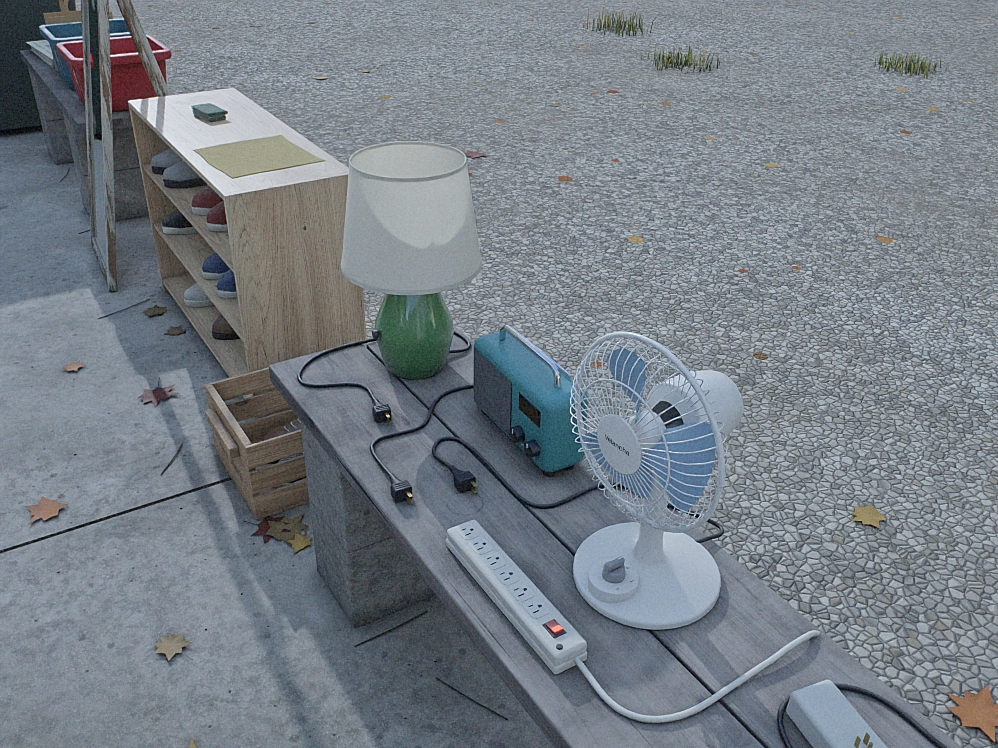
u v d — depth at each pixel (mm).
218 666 1739
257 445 2005
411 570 1832
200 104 2658
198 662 1746
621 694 1168
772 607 1300
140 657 1755
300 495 2129
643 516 1250
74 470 2245
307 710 1657
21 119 4478
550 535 1423
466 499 1494
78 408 2476
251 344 2310
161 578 1935
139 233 3496
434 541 1407
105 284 3120
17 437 2359
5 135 4507
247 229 2170
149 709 1654
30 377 2607
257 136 2490
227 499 2159
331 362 1858
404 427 1666
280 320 2323
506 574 1300
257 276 2236
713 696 1157
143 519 2094
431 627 1829
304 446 1783
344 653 1770
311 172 2249
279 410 2440
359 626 1826
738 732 1122
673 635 1253
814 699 1111
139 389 2561
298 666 1742
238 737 1607
